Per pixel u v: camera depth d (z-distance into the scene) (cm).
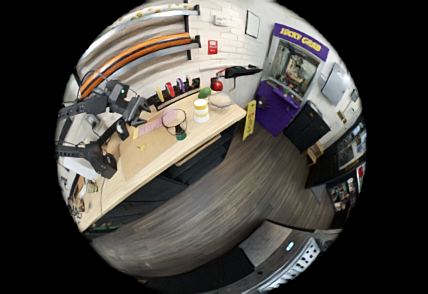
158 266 36.4
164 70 41.9
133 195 35.2
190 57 42.0
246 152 136.3
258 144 143.5
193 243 71.7
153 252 52.8
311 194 88.8
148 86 42.4
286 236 33.1
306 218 67.4
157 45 20.0
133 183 27.6
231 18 22.3
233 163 127.7
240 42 48.1
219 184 113.4
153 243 62.9
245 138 149.1
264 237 51.9
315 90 67.2
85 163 17.1
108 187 24.2
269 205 94.8
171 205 97.4
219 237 77.3
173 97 52.8
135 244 51.9
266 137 151.0
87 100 7.4
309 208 75.9
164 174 46.6
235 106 49.8
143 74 34.5
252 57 70.1
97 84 12.0
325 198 71.6
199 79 61.7
